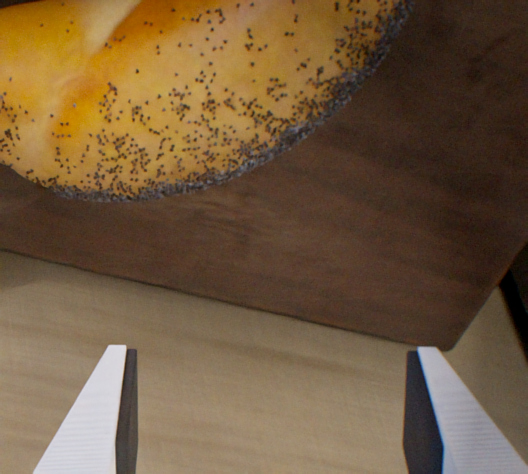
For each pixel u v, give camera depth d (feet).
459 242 1.722
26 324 1.639
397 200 1.664
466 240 1.721
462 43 1.529
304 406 1.745
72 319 1.673
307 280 1.729
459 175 1.651
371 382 1.820
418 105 1.576
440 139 1.612
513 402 1.912
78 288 1.706
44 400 1.584
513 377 1.943
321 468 1.696
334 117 1.571
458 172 1.648
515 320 2.019
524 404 1.919
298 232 1.676
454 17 1.505
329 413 1.756
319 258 1.708
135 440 0.839
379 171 1.631
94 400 0.791
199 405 1.675
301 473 1.678
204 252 1.676
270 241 1.679
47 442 1.551
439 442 0.744
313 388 1.770
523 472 0.703
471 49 1.536
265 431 1.694
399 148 1.613
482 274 1.763
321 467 1.697
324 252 1.702
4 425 1.541
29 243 1.630
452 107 1.584
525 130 1.620
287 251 1.693
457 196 1.672
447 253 1.731
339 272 1.728
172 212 1.629
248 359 1.753
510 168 1.655
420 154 1.623
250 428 1.687
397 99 1.566
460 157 1.634
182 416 1.654
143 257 1.668
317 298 1.752
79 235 1.633
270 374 1.754
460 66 1.549
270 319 1.812
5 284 1.662
